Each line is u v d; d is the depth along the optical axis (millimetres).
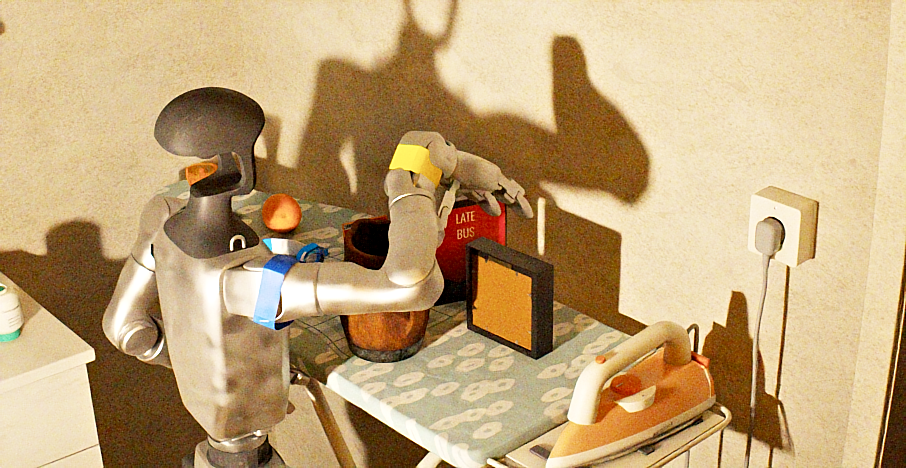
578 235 2188
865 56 1695
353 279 1740
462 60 2314
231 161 1920
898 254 1700
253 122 1828
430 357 2034
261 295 1765
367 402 1942
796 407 1902
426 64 2390
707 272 1988
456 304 2183
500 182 1920
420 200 1800
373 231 2061
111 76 2661
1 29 2493
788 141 1822
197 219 1855
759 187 1879
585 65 2094
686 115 1957
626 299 2133
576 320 2116
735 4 1844
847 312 1798
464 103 2335
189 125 1795
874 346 1757
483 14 2248
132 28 2668
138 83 2703
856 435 1808
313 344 2084
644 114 2021
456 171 1881
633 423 1795
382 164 2555
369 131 2563
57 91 2594
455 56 2326
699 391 1852
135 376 2841
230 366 1844
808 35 1760
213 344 1830
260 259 1792
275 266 1764
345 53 2567
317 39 2626
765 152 1858
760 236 1816
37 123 2580
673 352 1868
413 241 1751
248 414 1899
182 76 2763
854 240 1767
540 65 2171
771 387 1933
